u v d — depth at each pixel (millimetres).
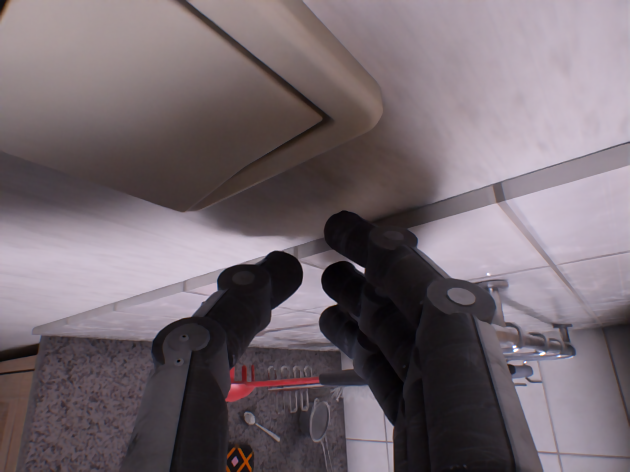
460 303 96
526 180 136
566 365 610
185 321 119
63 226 167
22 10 61
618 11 76
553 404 608
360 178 136
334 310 164
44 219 159
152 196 112
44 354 441
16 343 577
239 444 608
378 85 93
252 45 70
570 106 103
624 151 120
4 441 543
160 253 206
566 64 89
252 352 680
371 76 90
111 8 62
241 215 163
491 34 80
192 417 90
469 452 65
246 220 168
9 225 164
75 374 457
